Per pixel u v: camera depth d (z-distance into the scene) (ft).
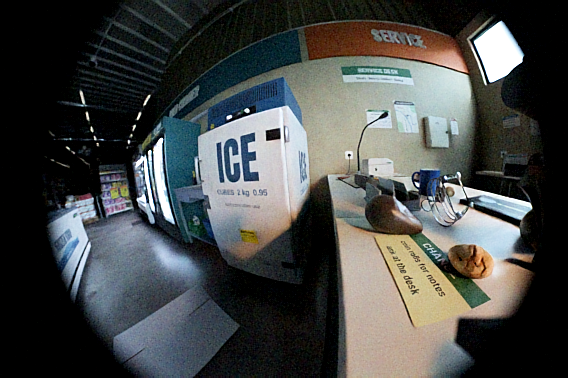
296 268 2.345
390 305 0.196
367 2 2.160
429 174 0.895
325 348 0.808
